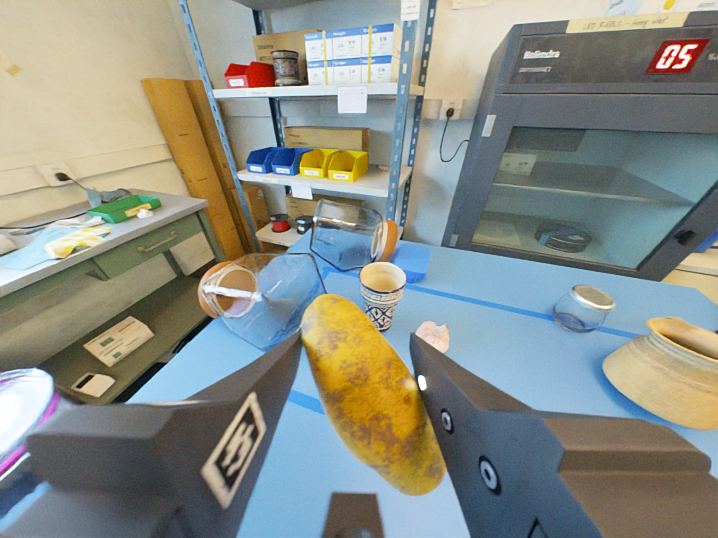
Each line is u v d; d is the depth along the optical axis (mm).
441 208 1324
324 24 1037
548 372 359
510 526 52
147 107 1235
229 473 64
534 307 471
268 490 253
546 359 377
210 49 1281
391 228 530
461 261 606
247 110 1386
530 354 385
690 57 448
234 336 420
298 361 113
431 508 240
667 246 617
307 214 1476
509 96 565
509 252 787
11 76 831
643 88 494
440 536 224
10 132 857
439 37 927
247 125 1470
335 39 760
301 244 685
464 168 949
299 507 242
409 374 105
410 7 594
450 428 78
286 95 838
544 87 550
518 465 50
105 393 934
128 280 1328
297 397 333
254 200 1598
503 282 536
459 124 1069
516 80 560
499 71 566
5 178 856
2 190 855
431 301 488
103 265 785
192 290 1443
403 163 1259
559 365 368
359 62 770
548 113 557
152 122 1271
